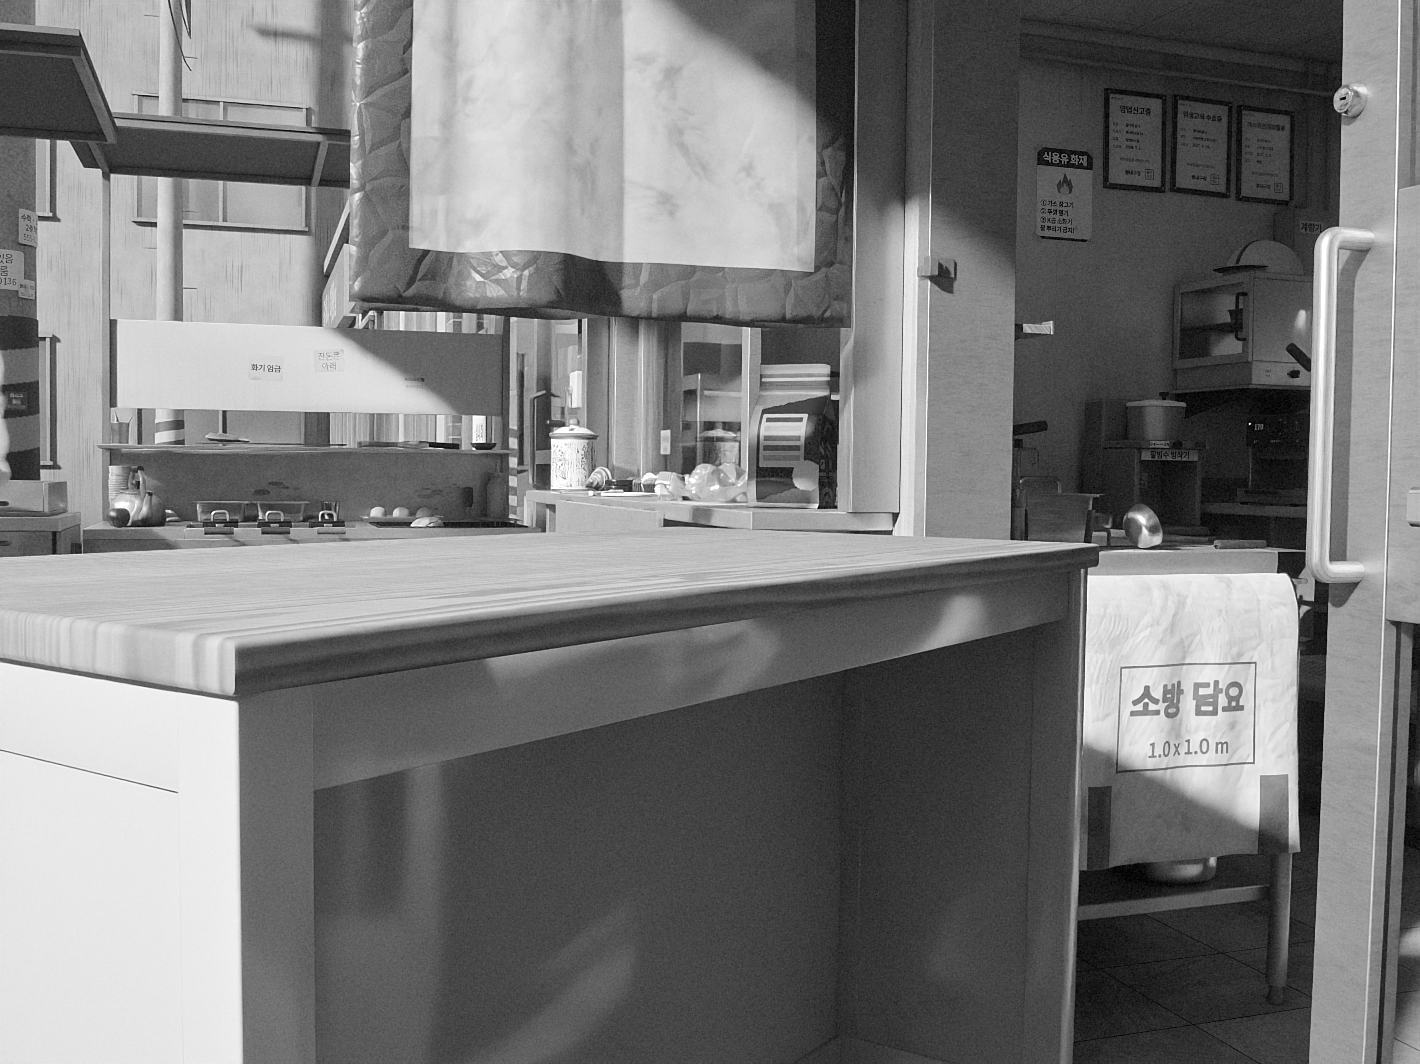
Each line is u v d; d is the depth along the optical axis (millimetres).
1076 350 4607
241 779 682
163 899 727
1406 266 1207
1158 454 4306
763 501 2454
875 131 2222
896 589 1239
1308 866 3519
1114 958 2839
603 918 1423
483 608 824
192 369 4476
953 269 2173
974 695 1731
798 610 1102
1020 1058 1711
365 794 1152
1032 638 1686
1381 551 1236
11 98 3410
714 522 2379
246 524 4394
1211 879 2642
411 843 1197
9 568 1079
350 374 4635
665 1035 1521
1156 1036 2440
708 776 1572
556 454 3809
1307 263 4758
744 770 1635
